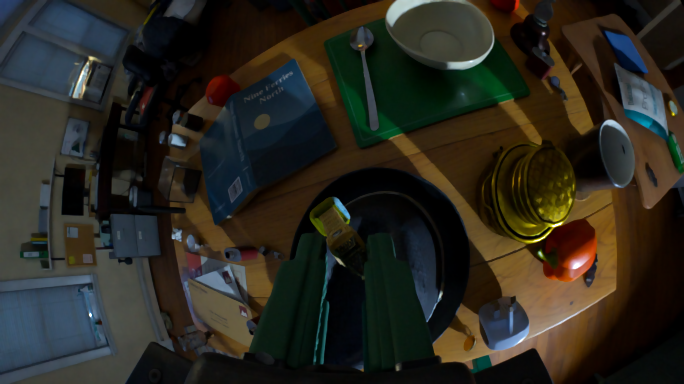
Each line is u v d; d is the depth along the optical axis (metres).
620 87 0.144
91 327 0.899
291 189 0.353
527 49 0.208
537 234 0.158
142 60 0.990
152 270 1.946
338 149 0.329
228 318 0.390
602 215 0.157
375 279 0.077
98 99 1.409
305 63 0.364
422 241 0.191
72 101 0.991
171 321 1.777
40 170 0.669
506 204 0.176
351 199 0.316
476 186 0.257
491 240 0.244
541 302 0.198
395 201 0.230
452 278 0.257
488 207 0.188
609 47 0.150
